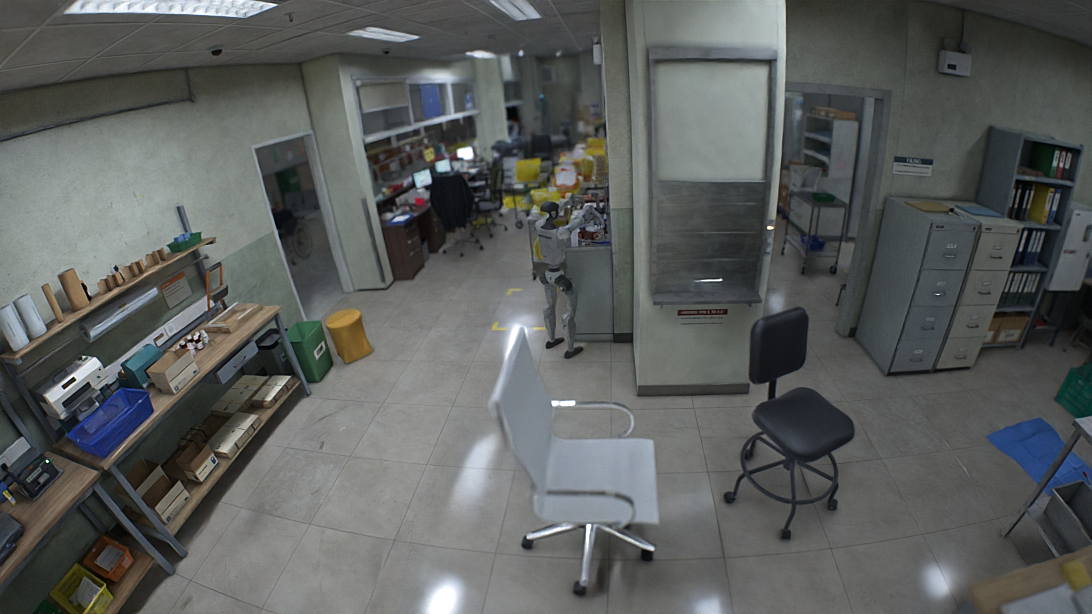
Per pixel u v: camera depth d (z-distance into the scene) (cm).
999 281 243.4
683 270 266.3
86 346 202.8
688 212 248.6
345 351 387.2
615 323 377.1
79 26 114.6
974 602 85.8
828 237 560.4
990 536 161.6
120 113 216.9
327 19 258.5
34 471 135.6
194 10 159.9
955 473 204.7
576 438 287.0
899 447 234.5
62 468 154.1
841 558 180.3
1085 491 126.8
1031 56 208.1
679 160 237.0
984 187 261.8
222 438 267.6
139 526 201.5
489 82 903.4
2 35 83.6
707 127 225.8
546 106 1467.5
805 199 450.5
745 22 195.2
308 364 356.1
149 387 222.0
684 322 285.8
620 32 267.9
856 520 197.5
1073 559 79.8
